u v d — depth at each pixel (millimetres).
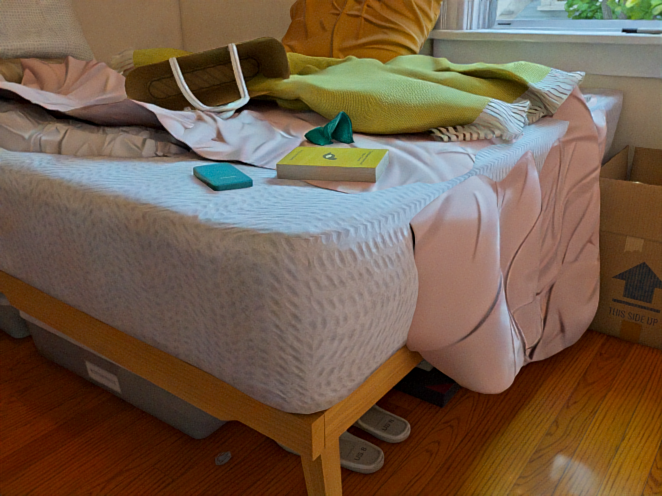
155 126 1318
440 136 1284
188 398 1068
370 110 1333
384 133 1293
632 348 1653
